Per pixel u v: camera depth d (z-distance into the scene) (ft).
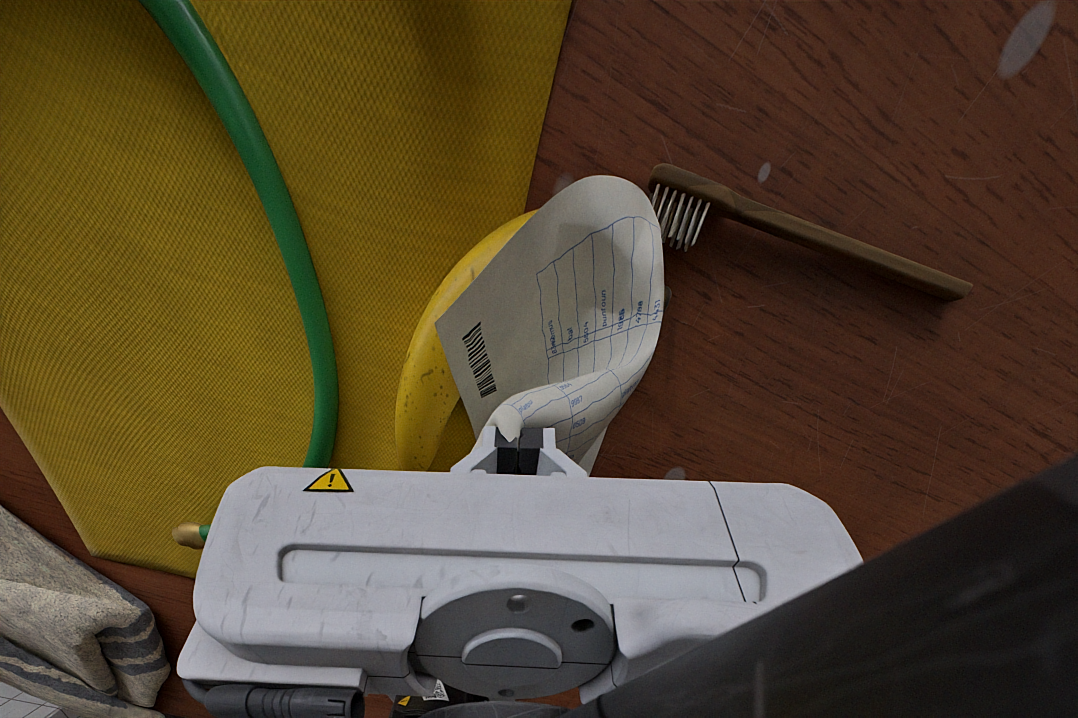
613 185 0.417
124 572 0.913
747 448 0.678
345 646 0.285
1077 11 0.388
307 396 0.644
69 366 0.626
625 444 0.681
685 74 0.420
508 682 0.368
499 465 0.445
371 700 1.228
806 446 0.673
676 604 0.247
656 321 0.466
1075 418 0.630
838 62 0.412
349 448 0.699
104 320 0.584
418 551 0.321
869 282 0.528
